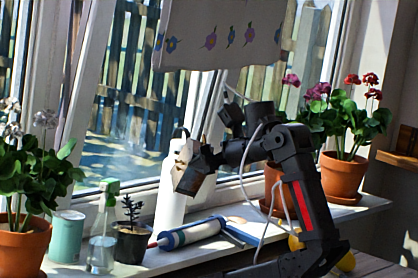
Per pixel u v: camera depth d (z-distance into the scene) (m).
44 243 2.552
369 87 3.691
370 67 3.818
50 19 2.681
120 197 3.035
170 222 3.082
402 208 3.989
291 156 2.405
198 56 2.487
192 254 2.998
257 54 2.684
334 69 3.825
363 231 4.003
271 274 2.440
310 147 2.390
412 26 3.856
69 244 2.766
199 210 3.391
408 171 3.956
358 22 3.816
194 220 3.292
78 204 2.916
